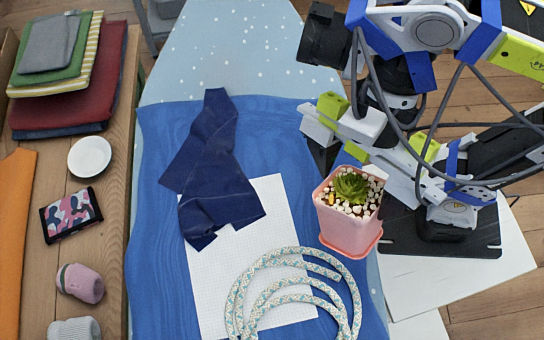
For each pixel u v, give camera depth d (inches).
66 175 37.96
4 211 35.65
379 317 26.49
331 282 27.54
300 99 33.56
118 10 87.82
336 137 22.46
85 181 37.64
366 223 22.00
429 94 76.79
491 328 59.11
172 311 26.91
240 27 37.02
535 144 18.91
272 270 27.97
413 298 28.82
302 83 34.30
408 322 59.63
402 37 15.83
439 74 78.72
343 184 22.80
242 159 31.48
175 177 30.89
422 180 20.44
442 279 29.31
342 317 25.78
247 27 37.00
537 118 20.45
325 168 23.62
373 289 27.34
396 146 20.64
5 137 39.89
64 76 36.09
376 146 20.18
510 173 21.49
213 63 35.37
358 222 21.89
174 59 35.68
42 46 36.65
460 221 27.24
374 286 27.42
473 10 16.68
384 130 19.68
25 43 37.99
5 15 89.45
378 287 27.44
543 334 58.17
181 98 33.95
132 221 29.72
